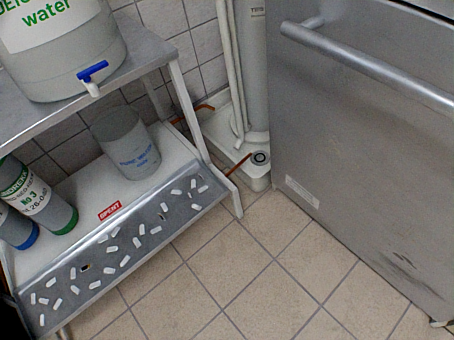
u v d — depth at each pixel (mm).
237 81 825
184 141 872
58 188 769
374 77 284
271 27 447
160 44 525
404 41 295
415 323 667
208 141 1002
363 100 391
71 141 809
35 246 649
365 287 740
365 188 508
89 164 825
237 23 719
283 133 621
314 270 779
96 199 742
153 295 744
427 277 514
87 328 678
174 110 1034
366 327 673
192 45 945
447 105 240
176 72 547
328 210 674
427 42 275
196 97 1096
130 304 727
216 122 1139
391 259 581
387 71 272
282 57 471
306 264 792
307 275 771
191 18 882
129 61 491
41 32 338
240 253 820
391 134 387
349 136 459
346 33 347
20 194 521
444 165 346
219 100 1164
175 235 657
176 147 857
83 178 790
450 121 306
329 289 743
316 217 753
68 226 665
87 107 791
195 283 766
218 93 1147
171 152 845
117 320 697
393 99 351
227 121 1140
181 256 819
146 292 750
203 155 764
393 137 388
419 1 257
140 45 528
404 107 345
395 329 663
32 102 430
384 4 287
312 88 459
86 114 801
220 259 810
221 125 1126
